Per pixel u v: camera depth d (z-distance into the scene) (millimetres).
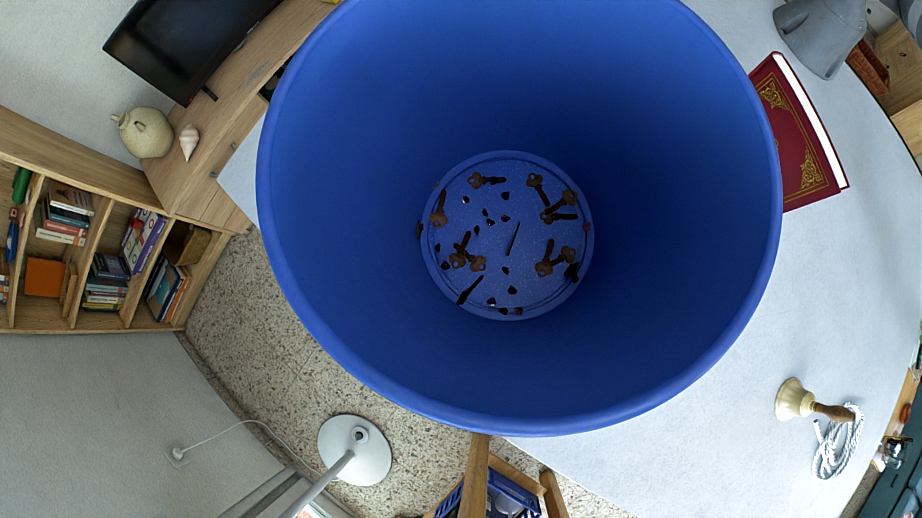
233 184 485
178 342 1158
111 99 563
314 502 1073
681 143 250
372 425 1192
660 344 187
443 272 460
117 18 401
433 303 361
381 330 194
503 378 202
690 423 440
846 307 456
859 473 406
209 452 852
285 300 1261
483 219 468
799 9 444
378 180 311
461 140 418
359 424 1187
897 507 717
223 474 823
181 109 839
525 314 450
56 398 370
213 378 1198
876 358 441
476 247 464
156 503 492
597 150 377
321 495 1140
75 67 352
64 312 538
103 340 724
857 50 1153
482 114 381
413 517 1159
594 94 308
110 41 372
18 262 285
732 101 181
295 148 180
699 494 424
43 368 368
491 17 240
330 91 200
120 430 560
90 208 588
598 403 152
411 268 380
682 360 156
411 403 141
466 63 290
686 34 184
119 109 618
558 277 461
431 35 239
